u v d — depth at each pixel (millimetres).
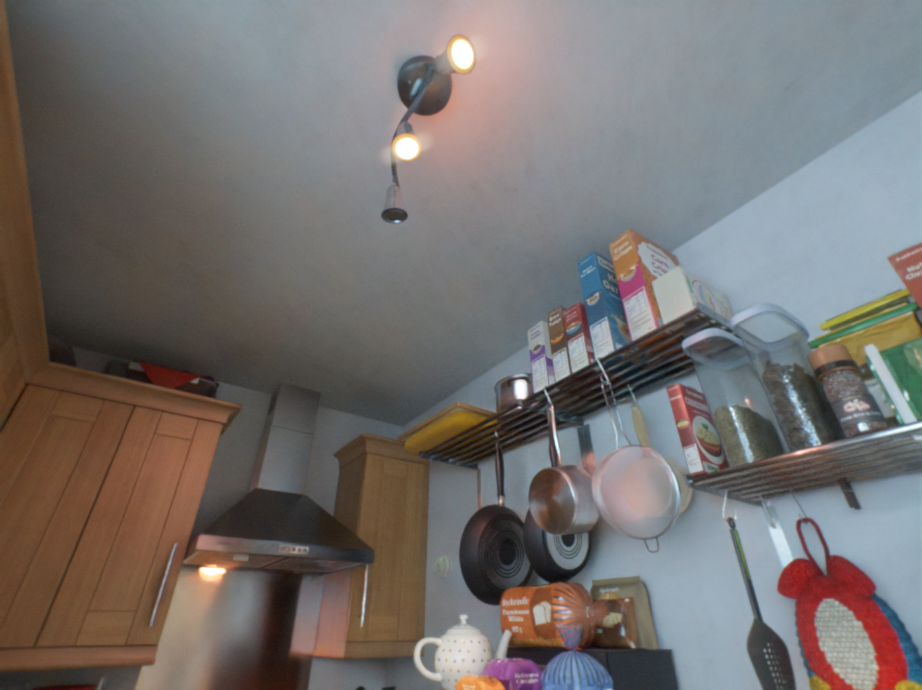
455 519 1934
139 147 1119
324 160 1148
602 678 875
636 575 1202
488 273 1507
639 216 1302
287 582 1950
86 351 1909
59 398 1531
